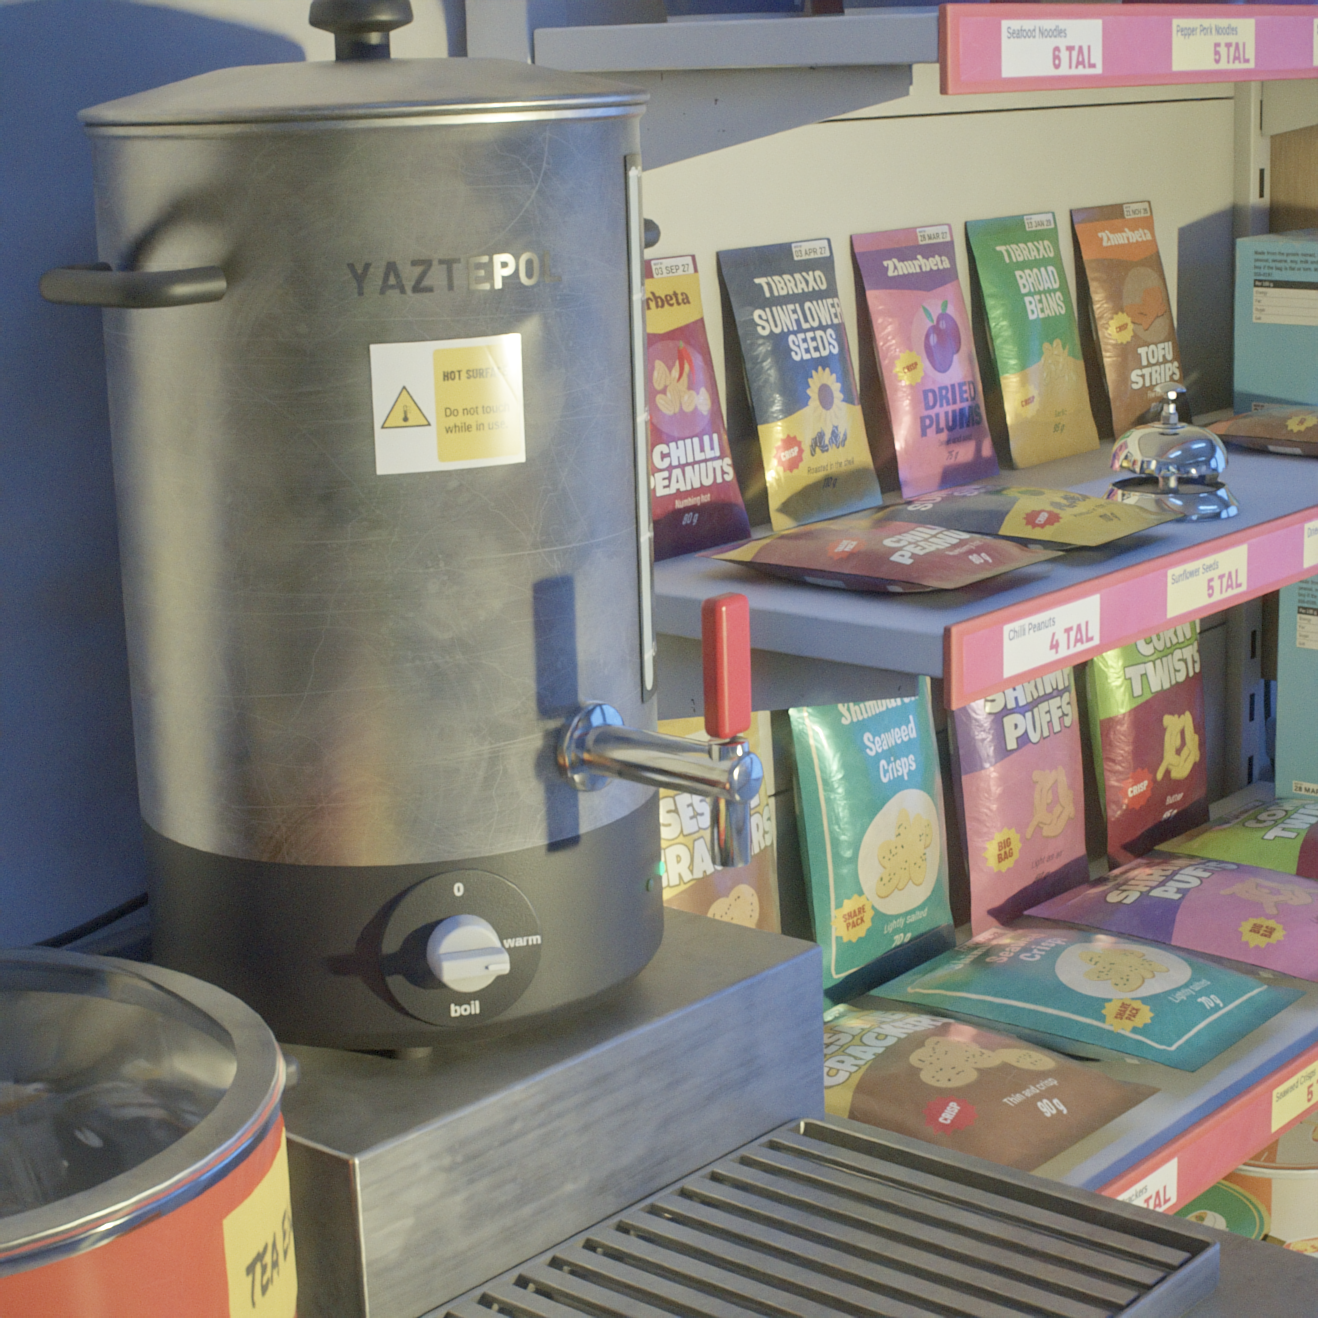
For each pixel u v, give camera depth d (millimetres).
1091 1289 1019
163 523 1030
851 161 1524
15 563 1152
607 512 1052
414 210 973
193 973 1077
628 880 1094
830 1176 1131
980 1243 1062
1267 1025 1503
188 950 1076
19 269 1133
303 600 1005
